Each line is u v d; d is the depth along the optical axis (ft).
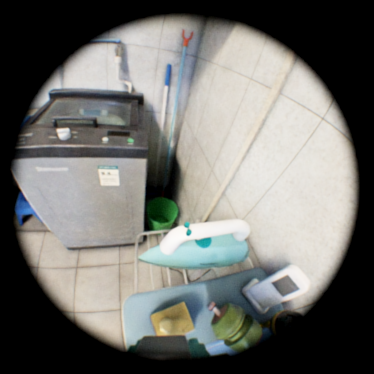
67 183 1.968
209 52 2.375
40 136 1.553
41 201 2.068
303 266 1.044
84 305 2.735
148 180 5.182
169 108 3.599
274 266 1.312
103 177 2.044
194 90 3.078
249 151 1.633
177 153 4.405
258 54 1.378
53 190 1.989
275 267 1.301
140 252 3.820
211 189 2.476
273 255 1.331
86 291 2.934
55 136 1.609
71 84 2.696
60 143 1.578
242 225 1.108
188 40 2.585
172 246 1.031
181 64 2.850
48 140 1.555
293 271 0.842
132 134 1.927
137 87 3.098
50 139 1.569
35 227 3.401
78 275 3.104
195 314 0.985
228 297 1.105
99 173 1.980
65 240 2.992
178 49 2.728
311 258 0.989
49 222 2.461
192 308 1.009
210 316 0.991
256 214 1.551
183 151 3.861
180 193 4.178
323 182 0.928
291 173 1.168
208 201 2.584
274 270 1.309
